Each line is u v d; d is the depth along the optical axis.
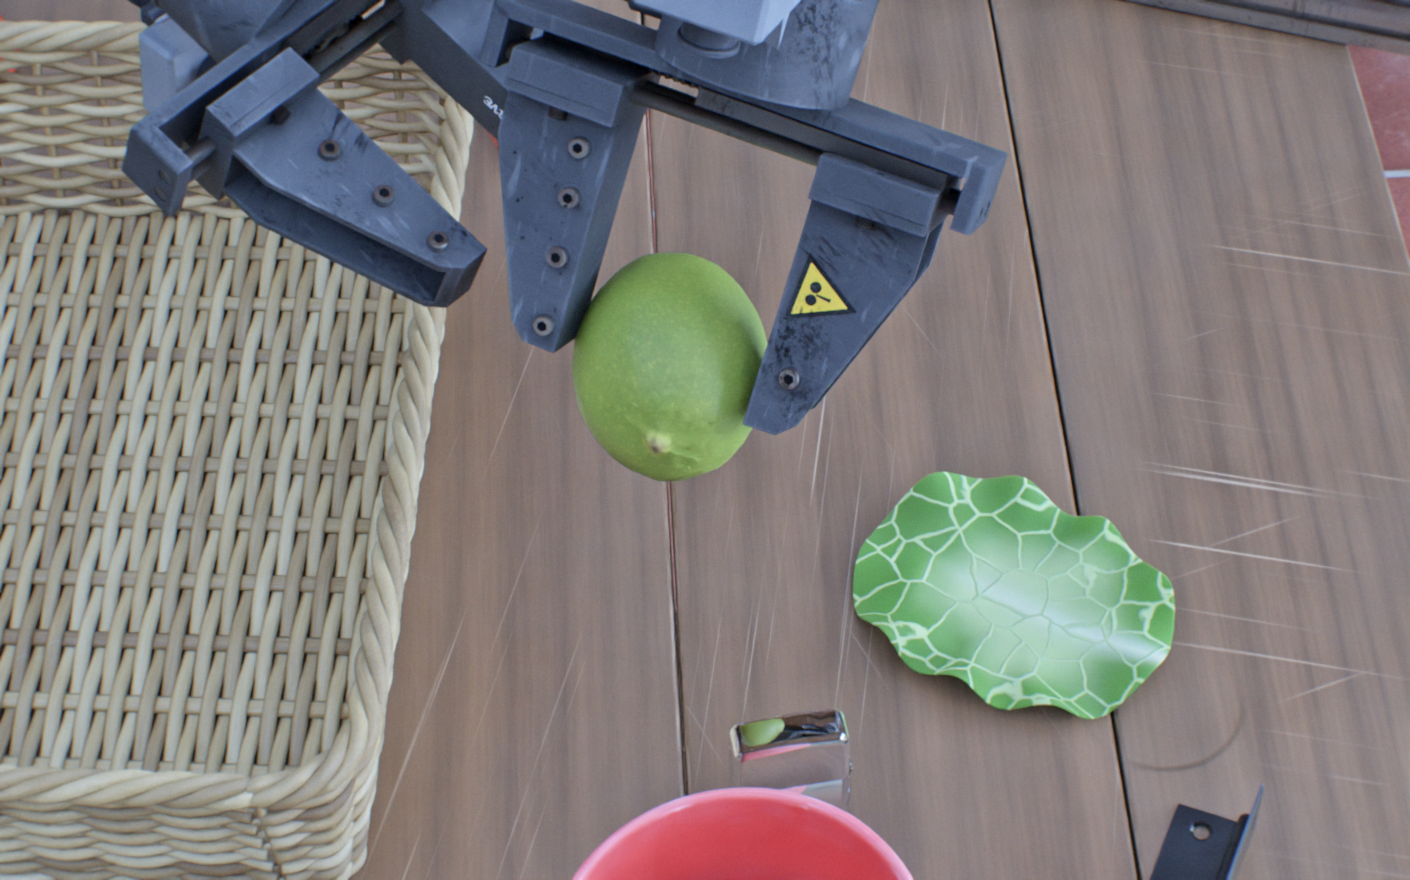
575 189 0.842
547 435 1.056
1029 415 1.056
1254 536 1.017
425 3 0.892
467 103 0.908
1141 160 1.139
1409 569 1.006
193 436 1.052
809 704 0.977
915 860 0.936
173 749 0.965
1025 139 1.148
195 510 1.029
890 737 0.967
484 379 1.074
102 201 1.139
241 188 0.873
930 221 0.814
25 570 1.011
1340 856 0.932
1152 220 1.118
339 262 0.872
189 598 1.006
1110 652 0.978
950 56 1.180
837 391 1.066
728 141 1.151
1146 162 1.138
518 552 1.022
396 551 0.910
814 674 0.985
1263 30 1.186
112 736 0.968
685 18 0.750
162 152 0.845
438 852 0.943
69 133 1.104
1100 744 0.963
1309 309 1.086
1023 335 1.081
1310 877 0.927
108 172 1.111
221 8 0.872
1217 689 0.976
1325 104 1.157
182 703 0.974
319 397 1.062
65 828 0.884
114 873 0.917
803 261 0.830
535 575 1.015
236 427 1.055
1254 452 1.042
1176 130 1.149
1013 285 1.098
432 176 1.143
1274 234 1.111
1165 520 1.023
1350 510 1.024
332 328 1.085
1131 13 1.194
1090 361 1.072
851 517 1.028
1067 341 1.079
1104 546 1.004
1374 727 0.964
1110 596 0.993
